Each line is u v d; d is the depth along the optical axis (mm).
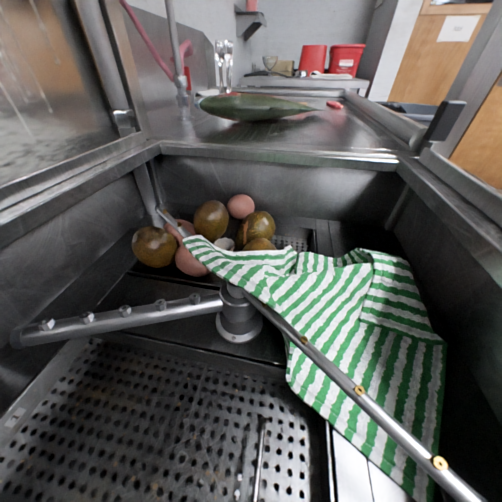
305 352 192
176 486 205
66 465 215
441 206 264
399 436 147
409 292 281
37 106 286
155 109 772
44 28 282
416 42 1792
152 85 738
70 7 309
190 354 283
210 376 278
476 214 233
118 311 237
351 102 888
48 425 238
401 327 278
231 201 462
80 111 344
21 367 259
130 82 405
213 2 1201
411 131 406
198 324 304
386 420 153
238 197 467
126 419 243
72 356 289
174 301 257
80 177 299
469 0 4624
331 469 193
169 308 250
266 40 2098
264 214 421
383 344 279
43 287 317
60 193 263
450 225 246
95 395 261
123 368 284
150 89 731
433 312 324
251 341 286
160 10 787
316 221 513
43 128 297
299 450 225
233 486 205
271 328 301
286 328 206
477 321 262
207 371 283
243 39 1867
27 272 294
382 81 1591
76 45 324
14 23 253
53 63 298
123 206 453
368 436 210
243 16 1584
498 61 295
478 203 241
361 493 185
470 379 254
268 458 220
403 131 432
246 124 588
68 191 272
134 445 227
